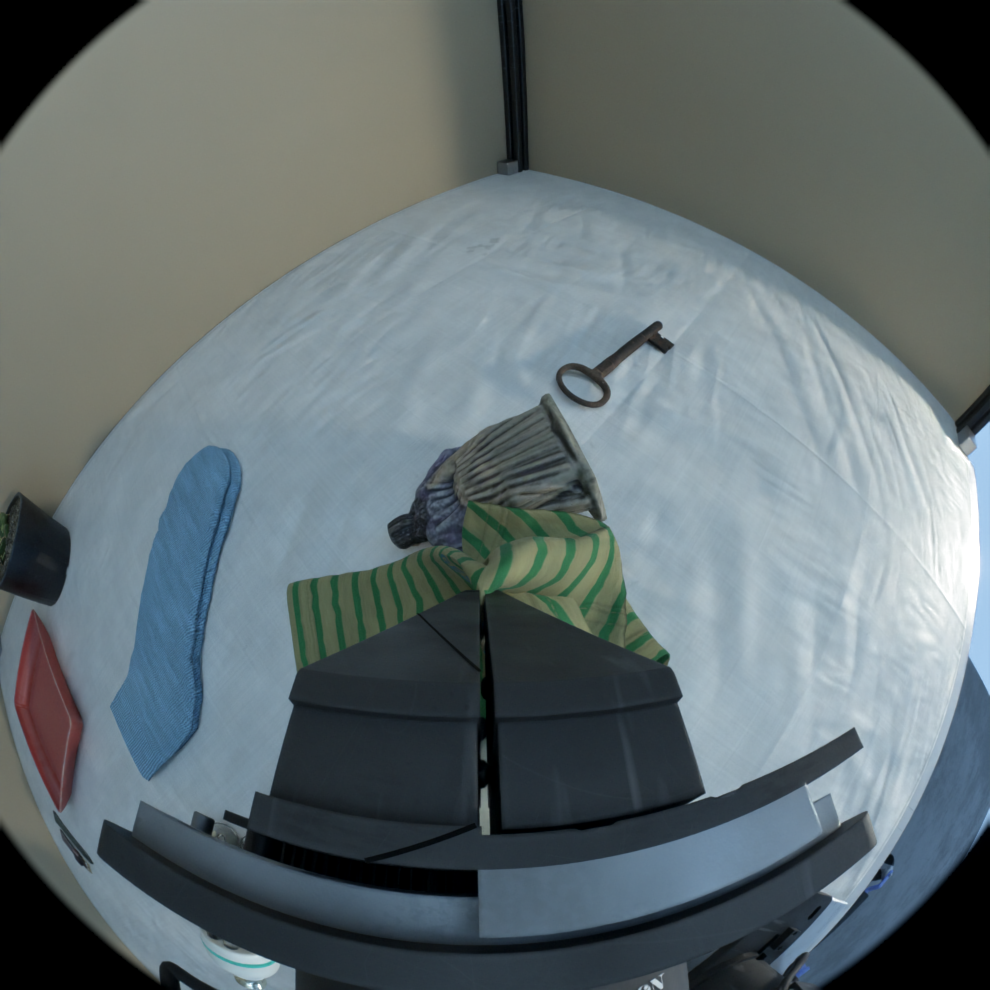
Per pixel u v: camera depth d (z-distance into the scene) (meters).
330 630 0.204
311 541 0.234
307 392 0.297
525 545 0.137
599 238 0.395
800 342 0.304
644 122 0.344
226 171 0.248
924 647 0.147
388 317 0.336
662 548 0.218
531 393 0.279
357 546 0.231
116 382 0.293
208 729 0.172
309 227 0.390
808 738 0.146
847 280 0.304
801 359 0.291
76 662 0.181
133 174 0.158
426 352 0.307
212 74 0.132
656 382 0.279
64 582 0.220
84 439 0.281
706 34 0.155
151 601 0.199
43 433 0.218
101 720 0.158
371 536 0.234
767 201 0.320
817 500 0.222
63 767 0.098
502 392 0.281
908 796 0.083
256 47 0.136
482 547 0.187
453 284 0.354
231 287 0.361
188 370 0.341
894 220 0.181
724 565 0.209
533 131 0.469
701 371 0.283
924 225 0.143
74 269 0.166
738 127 0.259
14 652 0.165
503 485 0.180
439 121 0.388
